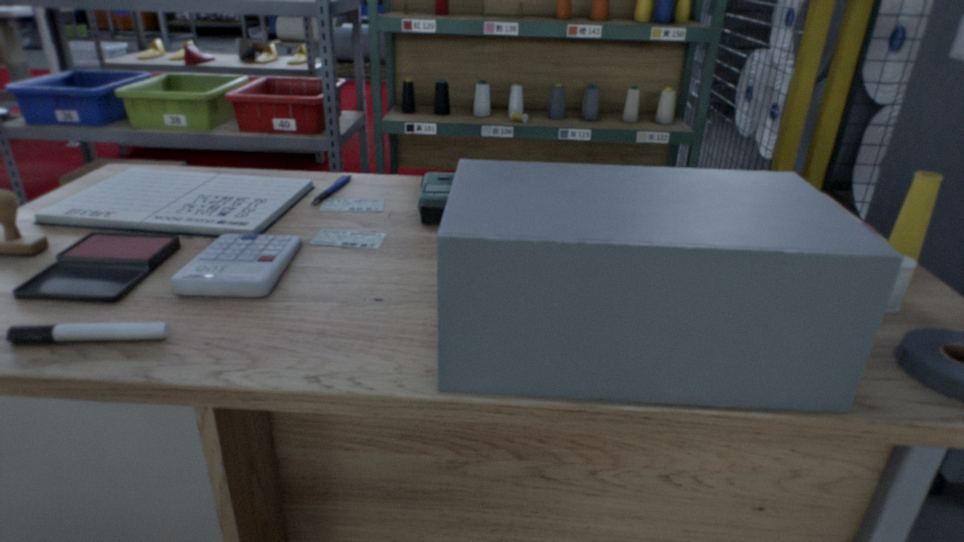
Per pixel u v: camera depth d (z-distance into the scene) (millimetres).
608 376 518
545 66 2427
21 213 870
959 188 1369
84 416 613
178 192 920
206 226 810
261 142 2169
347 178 1020
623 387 522
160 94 2131
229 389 536
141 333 587
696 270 472
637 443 718
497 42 2397
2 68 6297
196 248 782
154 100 2158
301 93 2460
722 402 524
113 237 770
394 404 534
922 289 732
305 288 695
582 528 782
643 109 2479
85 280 692
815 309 481
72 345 583
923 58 1510
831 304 479
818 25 1755
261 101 2124
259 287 666
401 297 682
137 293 675
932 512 1422
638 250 467
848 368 503
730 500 749
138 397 545
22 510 676
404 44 2418
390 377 552
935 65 1466
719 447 714
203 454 626
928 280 754
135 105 2170
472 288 489
